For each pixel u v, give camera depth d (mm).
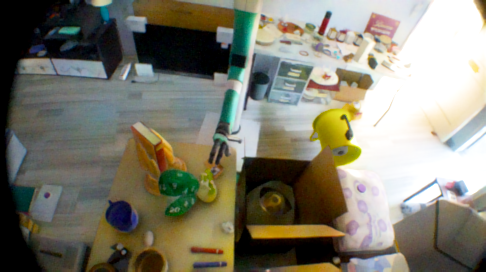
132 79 2309
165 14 2050
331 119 1990
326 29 2266
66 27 1827
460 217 1082
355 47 2157
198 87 2428
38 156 1586
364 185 1142
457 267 1137
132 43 2438
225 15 2087
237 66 1138
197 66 2335
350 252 1139
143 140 784
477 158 2739
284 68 2330
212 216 918
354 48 2132
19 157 1460
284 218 1181
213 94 2408
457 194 1641
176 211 802
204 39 2097
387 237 1053
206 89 2434
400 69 2096
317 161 1203
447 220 1167
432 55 3093
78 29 1852
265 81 2451
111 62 2182
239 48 1045
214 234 876
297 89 2447
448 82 2702
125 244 783
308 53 1874
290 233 875
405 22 2303
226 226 874
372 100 2958
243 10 873
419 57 3350
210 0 2123
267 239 1199
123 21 2212
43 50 1947
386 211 1097
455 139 2666
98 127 1875
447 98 2707
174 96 2277
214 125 1764
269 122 2322
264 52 1782
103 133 1851
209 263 794
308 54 1856
